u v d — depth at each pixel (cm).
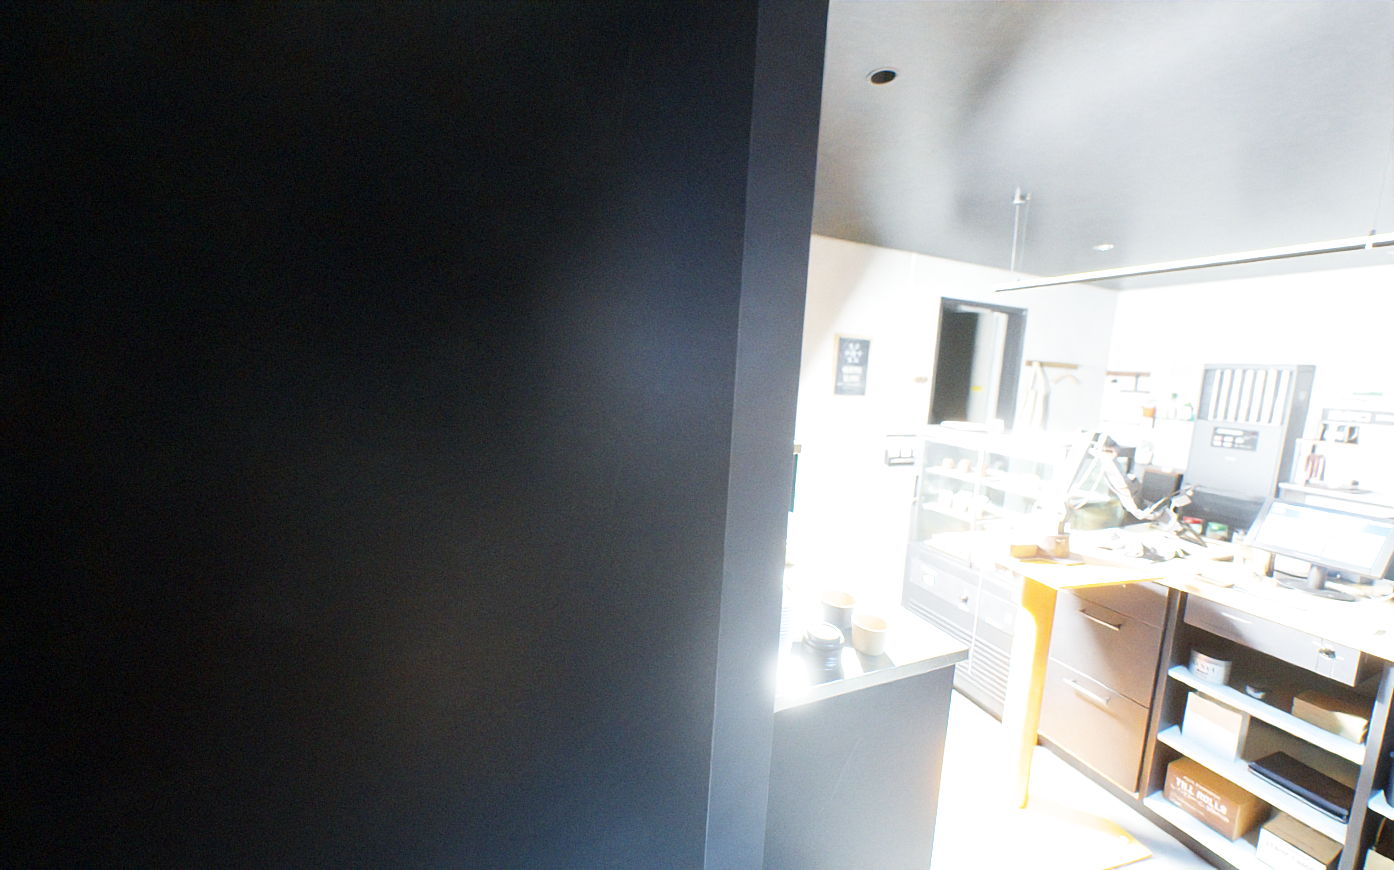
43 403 41.3
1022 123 172.3
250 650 49.0
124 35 40.5
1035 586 162.7
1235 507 370.7
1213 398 397.6
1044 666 164.2
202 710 48.1
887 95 159.4
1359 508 337.2
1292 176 202.6
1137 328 452.3
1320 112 156.2
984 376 589.4
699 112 59.9
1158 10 117.6
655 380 62.0
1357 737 131.0
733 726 78.6
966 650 107.4
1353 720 132.1
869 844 102.9
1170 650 160.3
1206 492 385.3
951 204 256.2
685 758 70.7
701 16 58.6
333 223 47.4
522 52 51.8
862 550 379.8
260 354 46.4
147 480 44.4
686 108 59.2
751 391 72.4
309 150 46.0
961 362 617.7
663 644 67.1
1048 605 161.5
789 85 68.7
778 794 91.3
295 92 45.1
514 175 52.9
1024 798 169.4
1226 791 155.0
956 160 204.2
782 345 73.4
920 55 138.7
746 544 75.3
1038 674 164.2
